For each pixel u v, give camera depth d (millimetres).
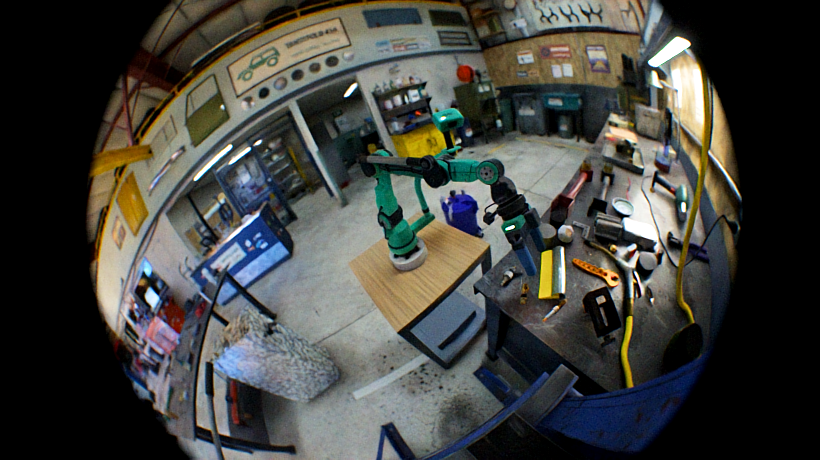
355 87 4198
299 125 2582
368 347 1204
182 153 1361
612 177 460
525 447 84
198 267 1705
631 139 633
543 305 320
